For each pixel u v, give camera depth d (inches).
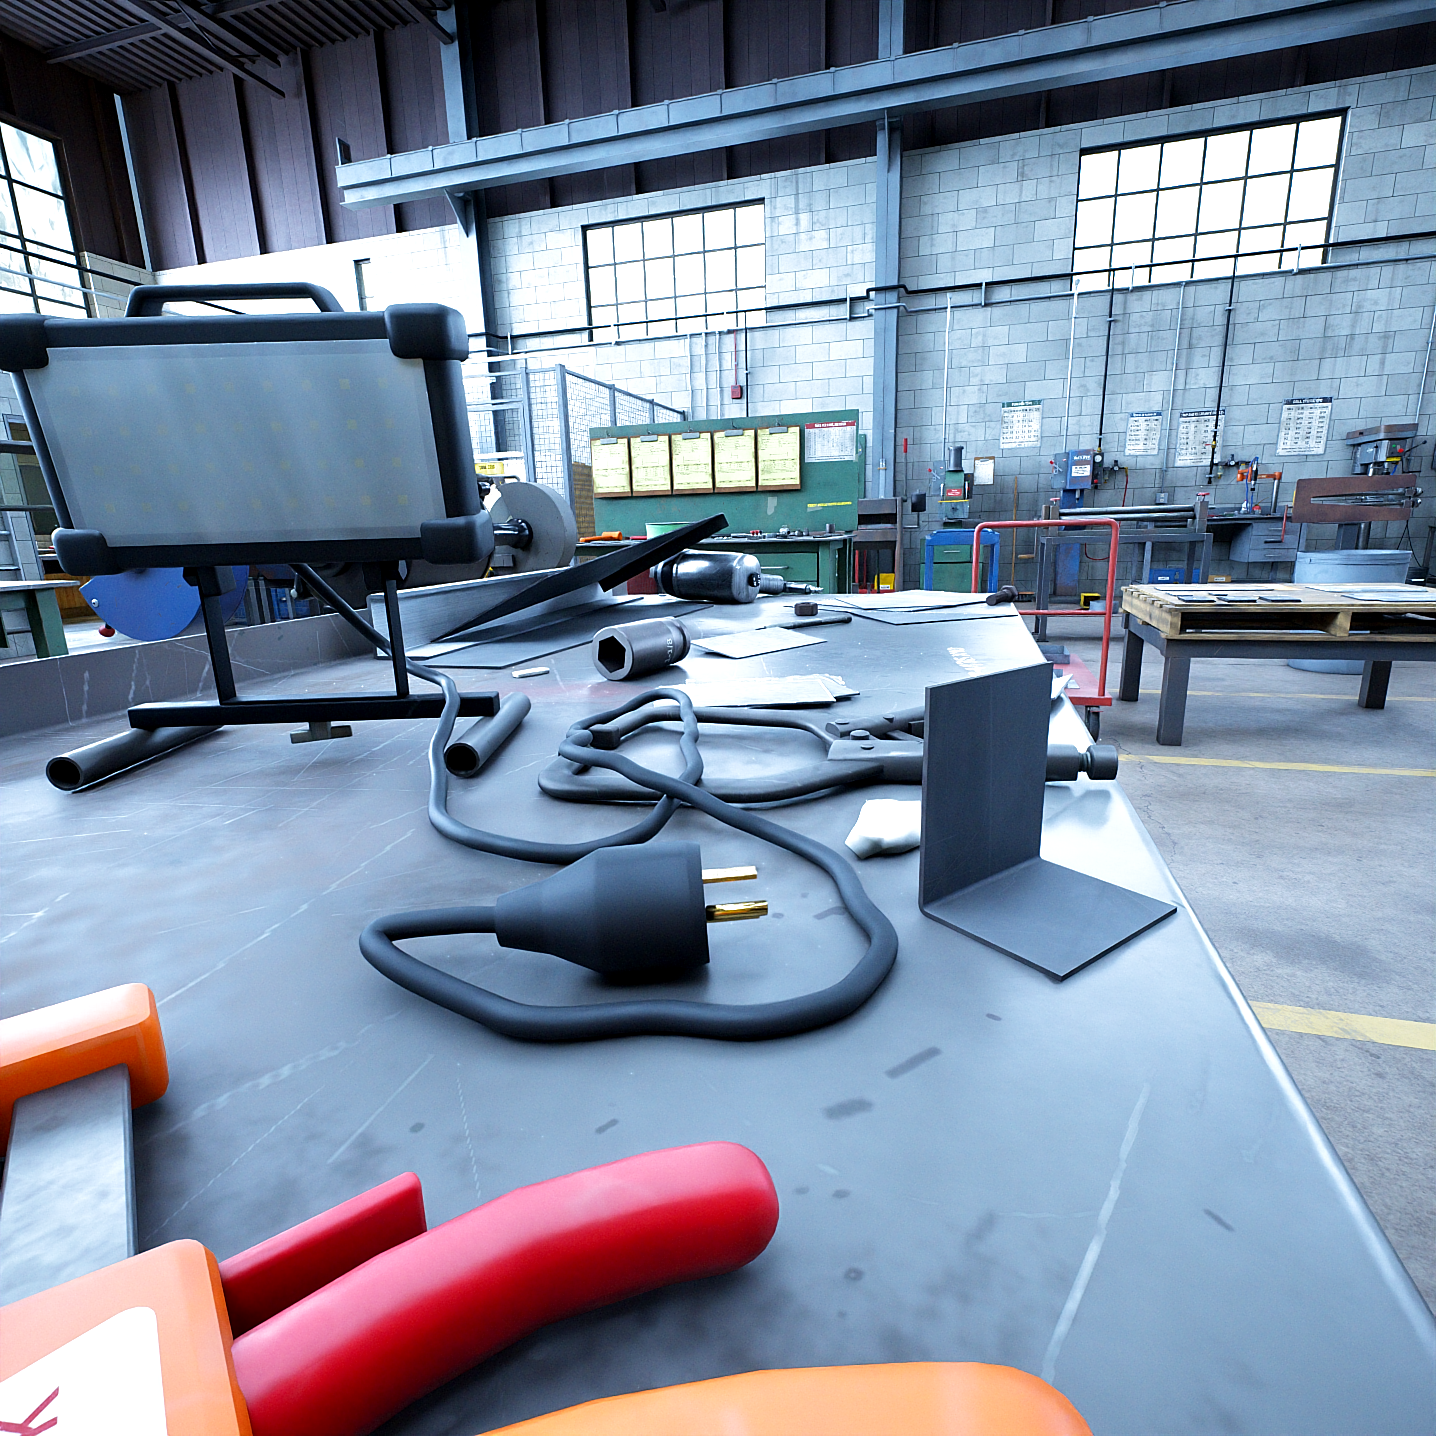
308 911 10.94
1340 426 323.80
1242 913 76.92
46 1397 3.81
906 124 347.39
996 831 10.96
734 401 391.24
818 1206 5.98
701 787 14.32
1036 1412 3.70
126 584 38.90
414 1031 8.23
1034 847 11.60
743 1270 5.49
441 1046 7.98
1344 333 316.38
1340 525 221.44
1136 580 358.56
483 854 12.68
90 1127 6.12
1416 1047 57.29
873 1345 4.97
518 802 15.04
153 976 9.43
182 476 16.24
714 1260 5.15
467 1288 4.57
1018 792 11.10
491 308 415.46
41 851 13.38
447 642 35.73
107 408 15.73
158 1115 7.15
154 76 436.29
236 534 16.70
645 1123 6.87
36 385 15.55
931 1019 8.16
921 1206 5.96
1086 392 346.85
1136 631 153.59
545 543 71.37
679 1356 4.94
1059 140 328.39
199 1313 4.23
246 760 18.46
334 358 15.50
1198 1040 7.72
